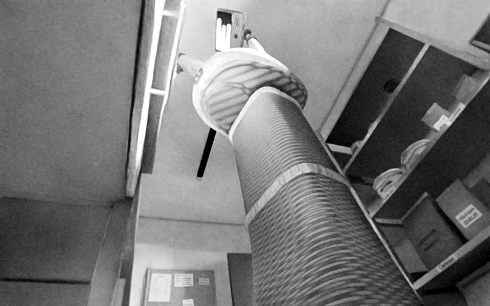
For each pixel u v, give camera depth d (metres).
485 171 1.336
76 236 0.875
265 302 0.473
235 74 0.902
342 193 0.591
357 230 0.493
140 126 0.477
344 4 2.175
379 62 1.715
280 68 0.928
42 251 0.895
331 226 0.470
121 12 0.346
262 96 0.908
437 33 1.734
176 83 2.357
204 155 2.774
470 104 1.077
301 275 0.425
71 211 0.799
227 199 3.414
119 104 0.427
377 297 0.356
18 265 0.924
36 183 0.493
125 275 1.076
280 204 0.589
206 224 3.603
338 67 2.534
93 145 0.465
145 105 0.504
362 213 0.572
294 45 2.329
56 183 0.502
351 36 2.361
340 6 2.180
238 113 0.980
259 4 2.071
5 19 0.324
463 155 1.290
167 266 2.940
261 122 0.823
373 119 2.011
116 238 0.494
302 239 0.479
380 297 0.359
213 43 2.200
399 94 1.455
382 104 1.936
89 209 0.806
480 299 1.006
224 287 2.961
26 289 0.966
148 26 0.376
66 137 0.445
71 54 0.366
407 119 1.583
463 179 1.438
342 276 0.378
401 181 1.336
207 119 1.001
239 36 1.444
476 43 1.263
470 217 1.072
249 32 1.461
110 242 0.483
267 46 2.295
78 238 0.883
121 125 0.451
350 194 0.616
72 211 0.799
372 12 2.254
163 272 2.856
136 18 0.354
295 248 0.480
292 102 0.959
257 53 0.905
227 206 3.499
